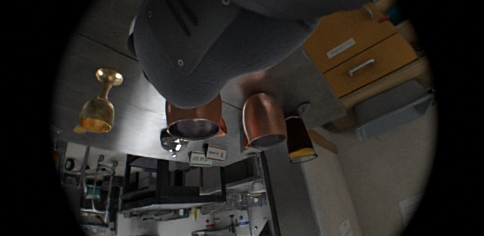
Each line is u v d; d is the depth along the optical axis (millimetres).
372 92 743
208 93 78
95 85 280
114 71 261
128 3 178
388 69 671
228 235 2180
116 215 4123
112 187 4021
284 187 580
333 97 437
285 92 388
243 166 2191
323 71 883
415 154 823
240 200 2261
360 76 748
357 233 815
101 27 194
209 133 300
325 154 900
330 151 1025
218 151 629
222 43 53
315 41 965
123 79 282
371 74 717
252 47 52
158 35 64
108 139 465
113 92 305
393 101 699
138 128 436
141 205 1042
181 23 54
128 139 482
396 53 659
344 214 752
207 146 615
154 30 65
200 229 2775
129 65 259
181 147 480
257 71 64
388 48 687
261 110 339
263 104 347
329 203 650
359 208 945
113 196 3915
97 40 209
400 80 681
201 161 652
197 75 68
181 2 50
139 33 75
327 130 1216
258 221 2123
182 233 3065
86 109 211
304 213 511
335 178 868
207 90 76
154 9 60
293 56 296
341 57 834
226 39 52
